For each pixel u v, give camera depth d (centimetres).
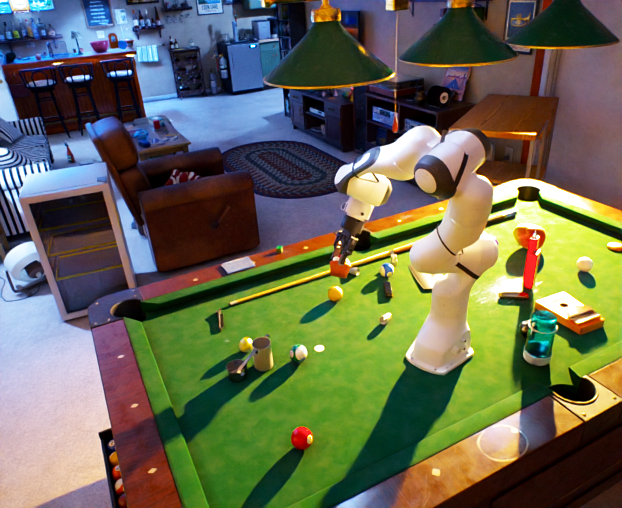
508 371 152.2
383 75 120.2
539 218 242.6
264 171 559.2
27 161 428.7
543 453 124.0
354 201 168.8
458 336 155.0
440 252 141.1
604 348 158.7
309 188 505.9
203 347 170.9
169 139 531.4
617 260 204.6
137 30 878.7
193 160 415.6
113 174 340.1
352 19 576.5
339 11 120.6
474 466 118.8
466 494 114.2
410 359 158.3
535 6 377.9
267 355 156.2
